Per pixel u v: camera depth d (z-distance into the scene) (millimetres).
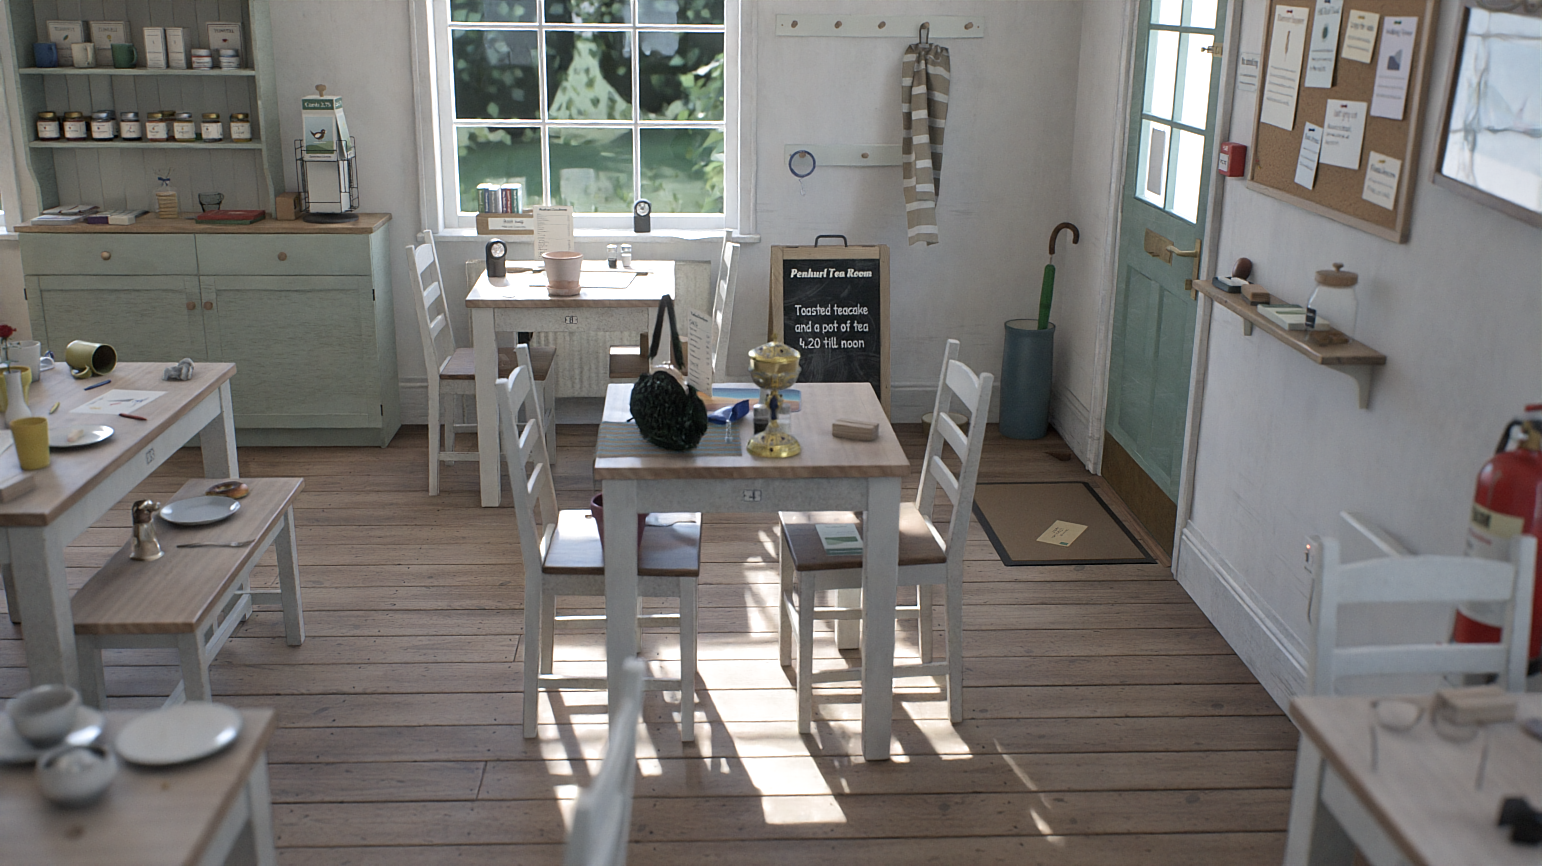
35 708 2015
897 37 5688
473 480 5362
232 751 1985
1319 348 3243
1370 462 3269
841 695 3766
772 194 5844
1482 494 2488
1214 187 4173
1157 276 4787
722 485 3225
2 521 2864
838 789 3324
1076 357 5805
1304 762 2163
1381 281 3214
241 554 3444
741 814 3219
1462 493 2876
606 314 4913
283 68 5613
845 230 5900
